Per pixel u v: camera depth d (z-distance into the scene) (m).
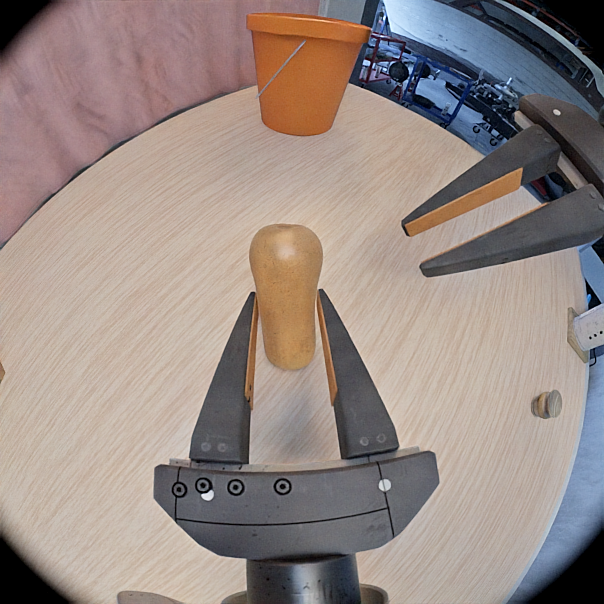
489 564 0.159
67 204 0.368
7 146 0.215
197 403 0.258
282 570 0.055
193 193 0.397
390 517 0.073
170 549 0.168
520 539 0.172
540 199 2.232
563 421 0.270
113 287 0.305
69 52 0.199
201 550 0.175
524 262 0.430
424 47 3.098
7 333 0.238
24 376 0.220
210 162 0.439
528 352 0.330
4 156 0.220
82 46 0.212
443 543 0.190
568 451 0.241
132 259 0.328
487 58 2.238
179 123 0.513
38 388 0.220
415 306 0.344
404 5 2.470
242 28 0.458
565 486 0.209
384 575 0.171
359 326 0.321
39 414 0.204
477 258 0.117
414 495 0.079
